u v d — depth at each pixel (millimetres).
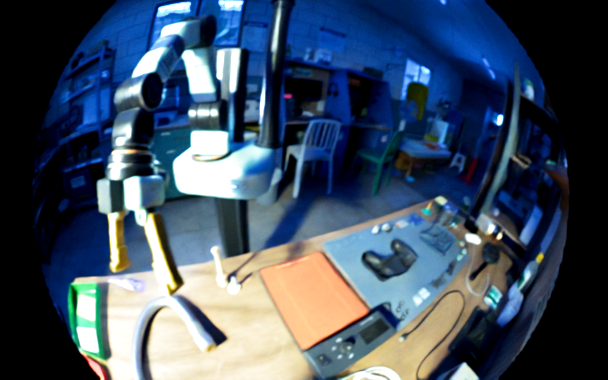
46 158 652
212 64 335
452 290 405
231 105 545
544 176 395
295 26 1894
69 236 999
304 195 2234
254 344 289
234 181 443
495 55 1408
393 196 2469
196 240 1454
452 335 290
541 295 129
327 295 390
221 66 481
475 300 363
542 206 503
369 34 2300
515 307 228
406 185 2836
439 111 4002
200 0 1237
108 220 1388
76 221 1200
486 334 253
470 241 591
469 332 275
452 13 1132
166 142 1486
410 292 407
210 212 1778
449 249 546
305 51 2140
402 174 3214
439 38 2213
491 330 256
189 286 366
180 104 1846
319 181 2572
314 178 2630
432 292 403
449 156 3680
